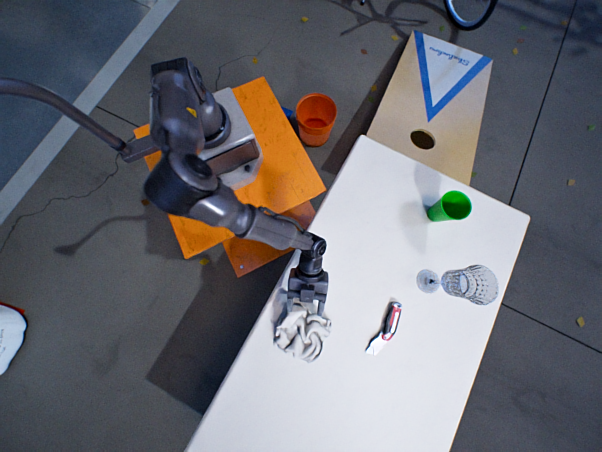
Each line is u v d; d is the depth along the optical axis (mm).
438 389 619
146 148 591
